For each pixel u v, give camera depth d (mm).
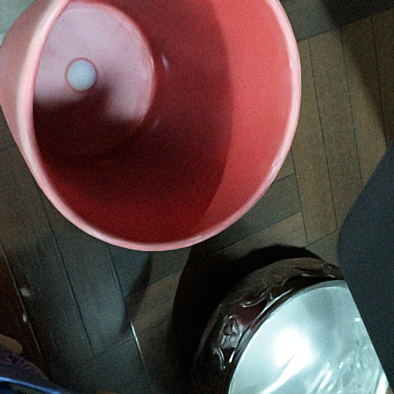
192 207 263
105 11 303
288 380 420
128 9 304
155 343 367
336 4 378
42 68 294
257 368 409
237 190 262
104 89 310
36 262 321
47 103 298
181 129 304
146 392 372
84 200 249
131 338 359
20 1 291
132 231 241
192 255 367
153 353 368
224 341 335
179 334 374
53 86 298
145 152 310
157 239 241
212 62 289
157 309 363
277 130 262
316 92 385
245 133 274
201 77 297
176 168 290
